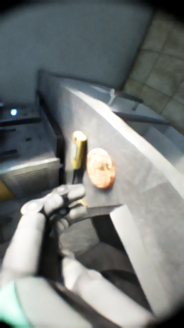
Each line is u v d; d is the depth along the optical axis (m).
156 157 0.124
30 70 0.515
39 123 0.583
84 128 0.235
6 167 0.343
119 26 0.445
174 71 0.508
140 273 0.121
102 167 0.191
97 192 0.255
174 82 0.544
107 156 0.180
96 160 0.204
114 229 0.220
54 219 0.102
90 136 0.221
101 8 0.319
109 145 0.176
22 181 0.426
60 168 0.532
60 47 0.475
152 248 0.133
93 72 0.712
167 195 0.105
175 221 0.098
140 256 0.136
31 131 0.515
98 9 0.323
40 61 0.498
